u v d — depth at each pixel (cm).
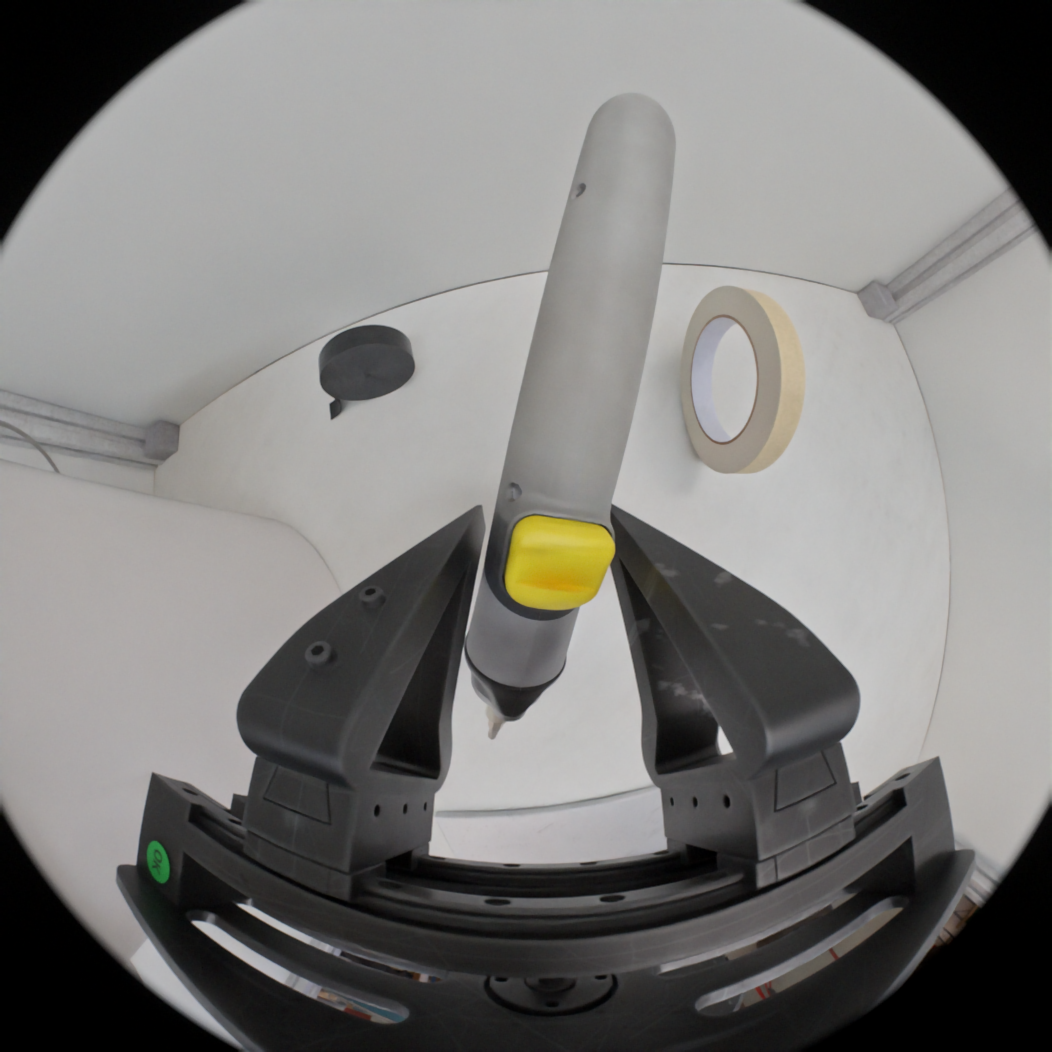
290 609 16.2
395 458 23.0
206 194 6.0
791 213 13.0
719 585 5.2
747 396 21.6
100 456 16.0
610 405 6.3
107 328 8.2
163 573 8.4
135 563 7.0
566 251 5.3
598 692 21.7
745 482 21.5
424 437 22.9
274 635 14.0
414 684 6.7
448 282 22.2
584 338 5.7
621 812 20.3
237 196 7.4
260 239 11.3
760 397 12.6
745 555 21.3
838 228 12.4
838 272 18.3
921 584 19.5
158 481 25.3
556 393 6.3
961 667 14.7
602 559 6.9
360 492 23.1
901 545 20.0
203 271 10.8
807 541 21.0
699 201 14.4
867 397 20.6
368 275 18.8
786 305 21.4
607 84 6.1
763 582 21.2
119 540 6.6
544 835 20.6
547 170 12.6
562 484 6.9
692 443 21.0
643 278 5.2
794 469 21.2
